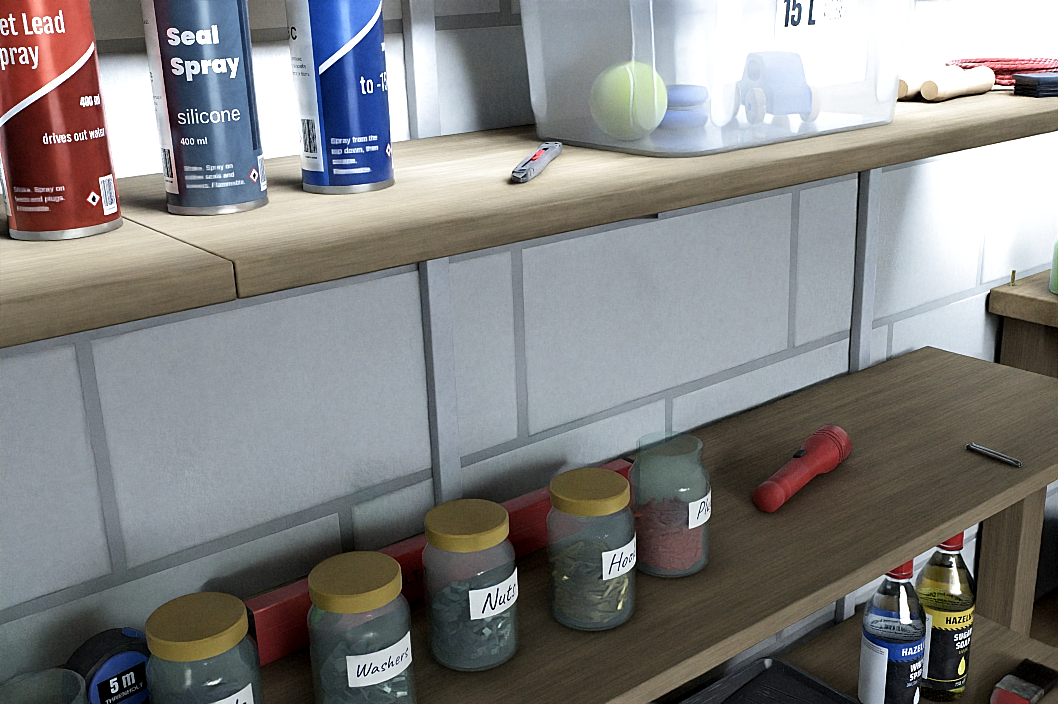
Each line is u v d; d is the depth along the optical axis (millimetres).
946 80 1172
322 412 1085
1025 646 1627
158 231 693
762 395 1497
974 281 1758
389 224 685
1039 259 1864
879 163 940
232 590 1069
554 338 1246
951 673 1491
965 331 1775
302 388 1065
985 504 1187
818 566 1071
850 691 1541
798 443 1349
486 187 795
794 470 1205
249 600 947
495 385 1209
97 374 943
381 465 1141
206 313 991
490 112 1126
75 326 563
